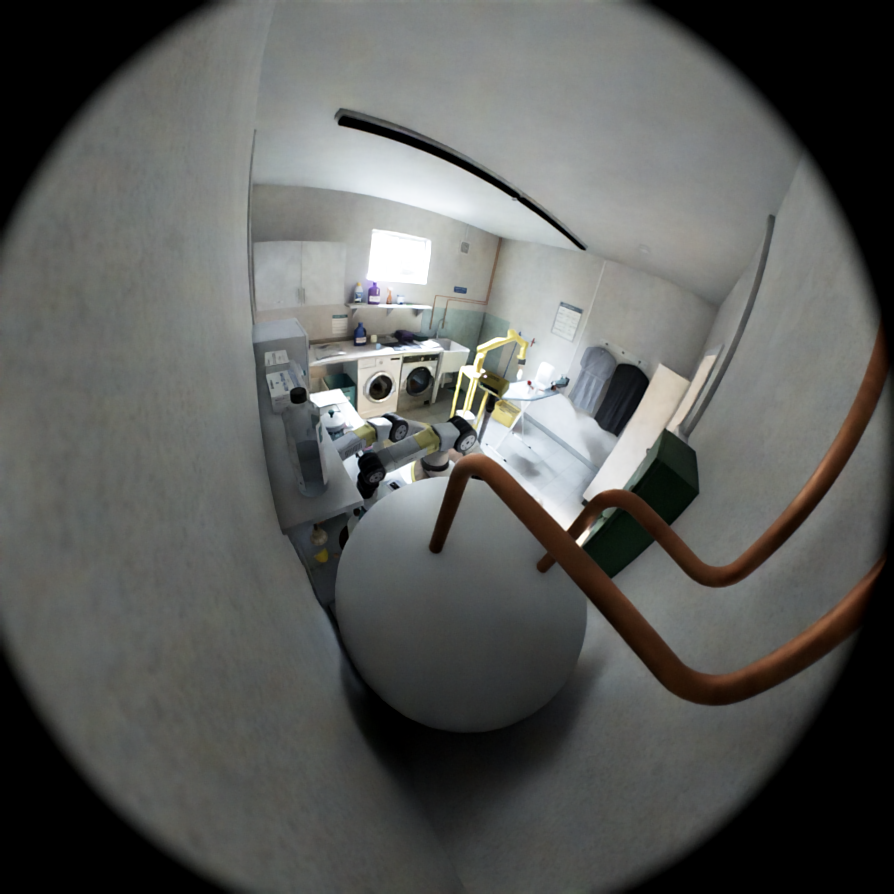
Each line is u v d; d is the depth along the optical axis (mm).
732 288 884
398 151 1059
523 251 3218
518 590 324
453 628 274
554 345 3347
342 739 135
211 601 76
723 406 473
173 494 74
